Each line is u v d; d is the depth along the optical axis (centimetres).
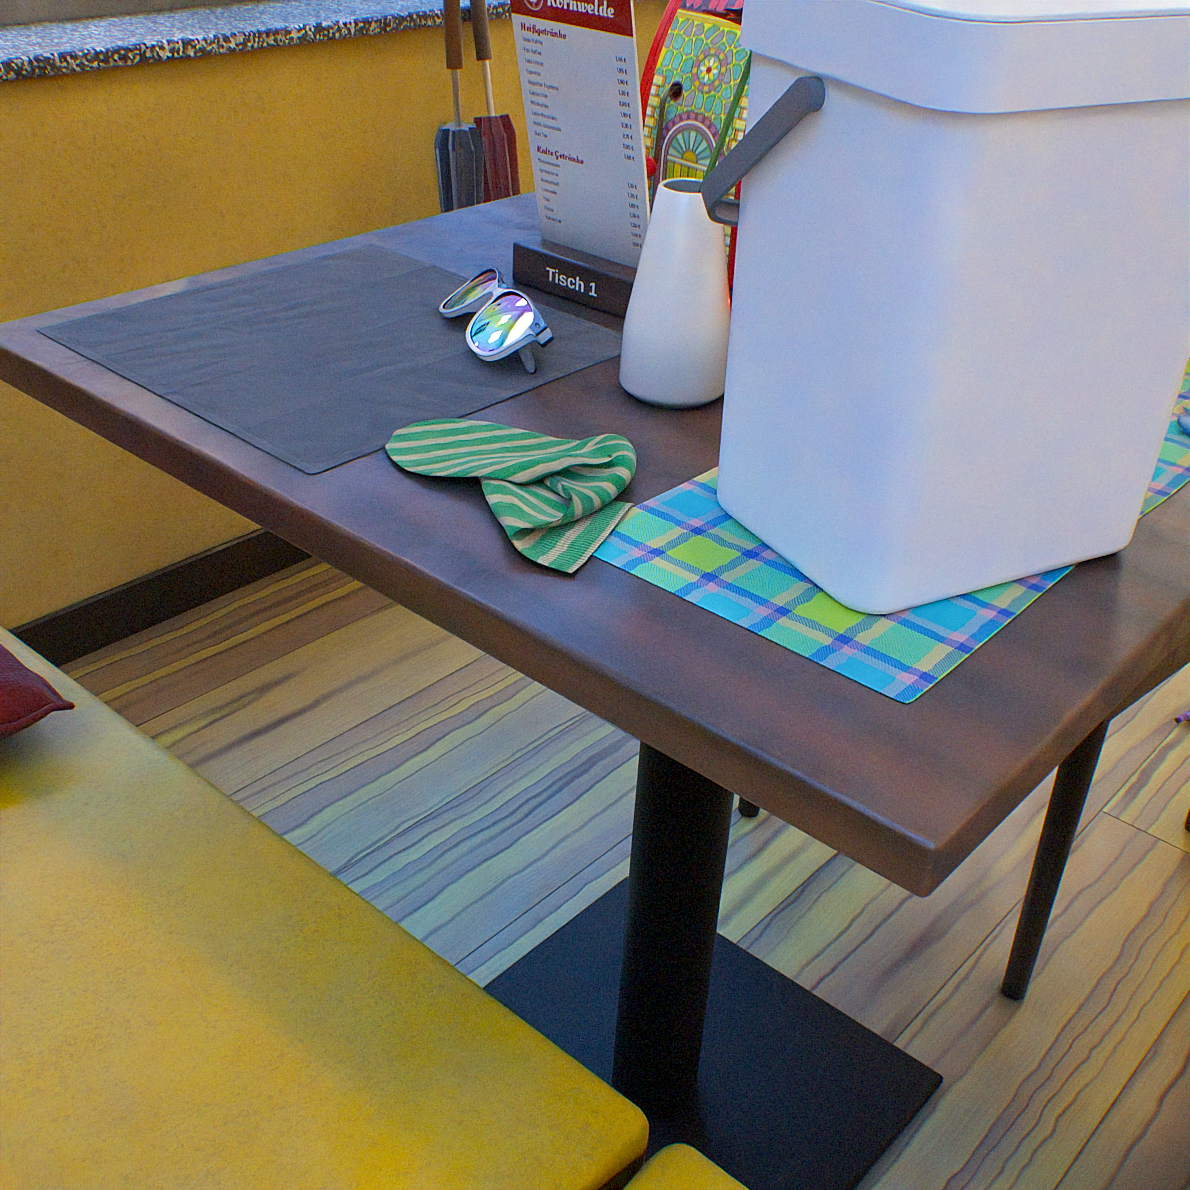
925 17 49.6
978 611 64.2
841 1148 124.7
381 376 84.5
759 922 150.4
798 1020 137.2
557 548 67.0
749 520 68.6
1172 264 59.9
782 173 59.9
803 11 55.5
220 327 90.1
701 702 57.0
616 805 165.9
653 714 57.7
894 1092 130.3
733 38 96.6
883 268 55.3
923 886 51.2
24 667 96.1
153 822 91.2
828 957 146.3
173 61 164.8
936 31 49.4
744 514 68.9
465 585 64.1
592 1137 72.0
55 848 88.6
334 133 186.6
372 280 99.5
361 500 70.8
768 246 62.0
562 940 144.9
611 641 60.6
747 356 65.5
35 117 154.7
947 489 60.3
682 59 99.4
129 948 81.6
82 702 102.0
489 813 163.5
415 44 191.2
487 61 195.0
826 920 151.0
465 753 173.1
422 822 161.6
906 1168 124.7
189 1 180.9
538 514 68.1
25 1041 75.5
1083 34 50.6
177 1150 70.2
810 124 57.4
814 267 59.3
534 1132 72.1
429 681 186.0
